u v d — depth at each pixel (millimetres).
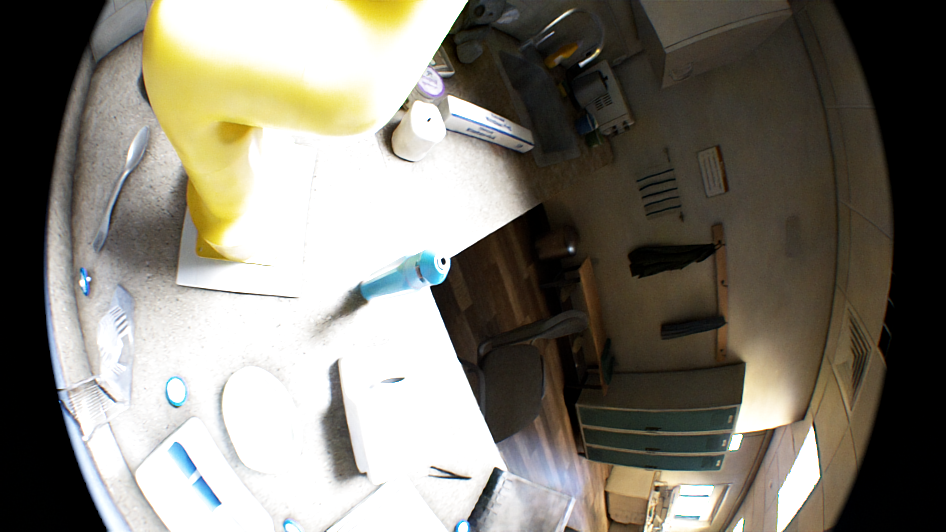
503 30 779
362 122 105
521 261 2123
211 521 99
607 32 933
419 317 396
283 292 254
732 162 1019
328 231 314
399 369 320
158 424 90
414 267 206
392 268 239
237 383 187
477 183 536
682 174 1358
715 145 1087
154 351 111
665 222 1572
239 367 202
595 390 2262
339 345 303
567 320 932
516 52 816
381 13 71
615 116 1225
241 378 192
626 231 1840
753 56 570
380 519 260
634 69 1328
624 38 1025
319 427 259
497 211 568
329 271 308
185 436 99
